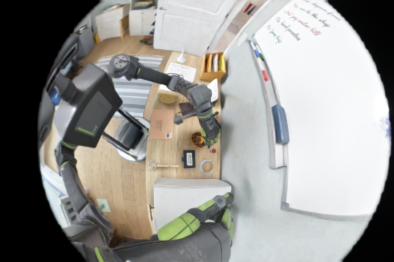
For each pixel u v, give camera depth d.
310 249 0.088
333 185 0.121
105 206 0.704
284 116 0.266
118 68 0.228
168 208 0.328
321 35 0.088
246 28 0.475
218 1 0.586
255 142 0.432
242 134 0.522
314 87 0.185
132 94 1.149
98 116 0.241
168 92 0.606
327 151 0.156
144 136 0.964
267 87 0.316
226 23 1.015
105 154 0.883
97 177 0.756
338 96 0.119
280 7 0.166
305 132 0.223
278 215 0.258
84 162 0.672
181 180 0.502
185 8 0.677
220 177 0.688
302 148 0.229
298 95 0.240
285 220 0.226
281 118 0.255
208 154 0.649
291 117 0.269
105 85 0.206
